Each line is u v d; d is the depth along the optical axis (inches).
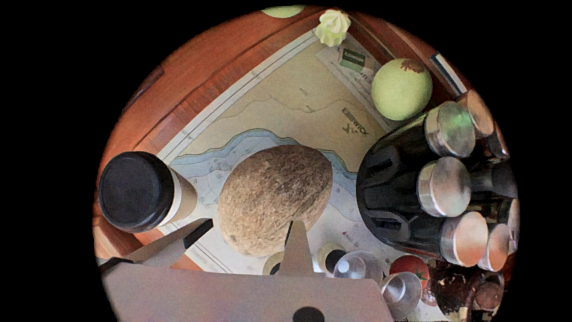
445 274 10.10
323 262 9.75
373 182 8.56
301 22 9.70
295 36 9.67
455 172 5.60
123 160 4.63
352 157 10.64
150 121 8.35
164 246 3.33
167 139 8.60
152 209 4.90
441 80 10.70
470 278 8.46
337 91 10.31
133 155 4.63
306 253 3.26
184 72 8.55
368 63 10.01
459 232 5.72
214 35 8.70
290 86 9.75
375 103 9.37
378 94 8.78
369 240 11.05
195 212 9.04
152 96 8.26
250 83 9.31
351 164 10.64
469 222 5.81
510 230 6.49
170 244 3.46
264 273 9.51
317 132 10.16
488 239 6.18
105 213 4.55
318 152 7.55
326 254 9.71
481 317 9.10
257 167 6.12
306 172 6.37
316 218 7.17
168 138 8.60
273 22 9.35
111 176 4.58
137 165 4.76
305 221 6.52
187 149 8.83
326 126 10.25
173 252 3.55
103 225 7.18
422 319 12.21
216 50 8.82
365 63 9.97
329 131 10.30
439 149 5.83
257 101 9.43
